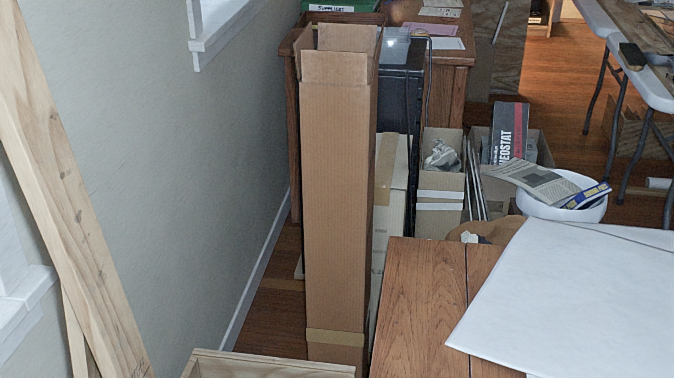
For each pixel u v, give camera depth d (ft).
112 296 2.253
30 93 1.850
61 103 3.207
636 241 4.747
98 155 3.614
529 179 6.267
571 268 4.454
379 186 5.300
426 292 4.366
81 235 2.079
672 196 7.154
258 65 6.831
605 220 8.682
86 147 3.478
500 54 12.339
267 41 7.125
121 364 2.300
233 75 5.987
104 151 3.678
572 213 5.881
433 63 7.130
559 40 15.652
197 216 5.315
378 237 5.553
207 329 5.815
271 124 7.616
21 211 2.953
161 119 4.436
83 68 3.385
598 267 4.468
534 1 16.633
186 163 4.972
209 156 5.494
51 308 3.263
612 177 9.716
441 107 7.465
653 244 4.735
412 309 4.216
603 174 9.598
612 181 9.609
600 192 5.904
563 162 10.135
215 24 5.177
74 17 3.262
